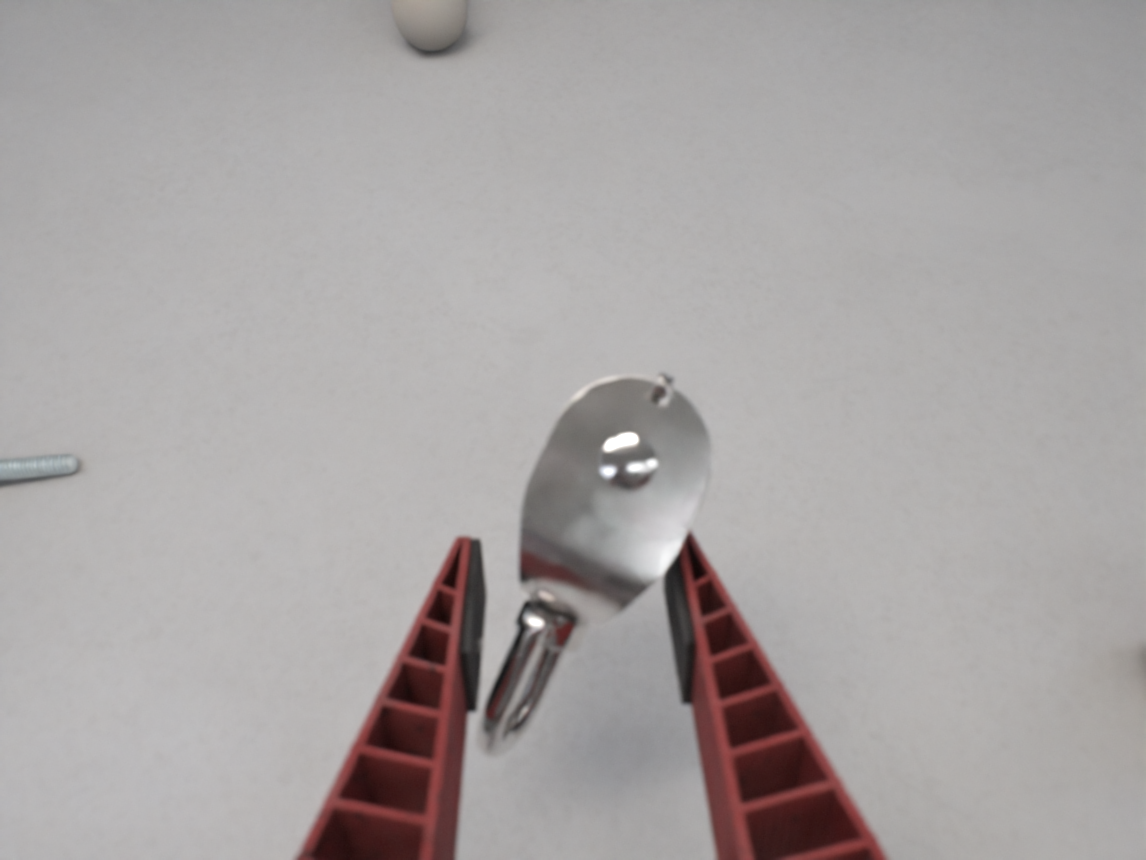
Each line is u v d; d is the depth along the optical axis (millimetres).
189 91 502
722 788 133
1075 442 326
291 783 262
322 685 281
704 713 150
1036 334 360
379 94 490
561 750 265
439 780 132
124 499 328
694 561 178
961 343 358
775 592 294
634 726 269
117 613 299
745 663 155
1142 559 295
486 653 285
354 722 273
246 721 274
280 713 276
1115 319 363
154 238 422
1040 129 445
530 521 159
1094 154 431
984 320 366
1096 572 293
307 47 526
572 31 523
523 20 534
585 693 276
